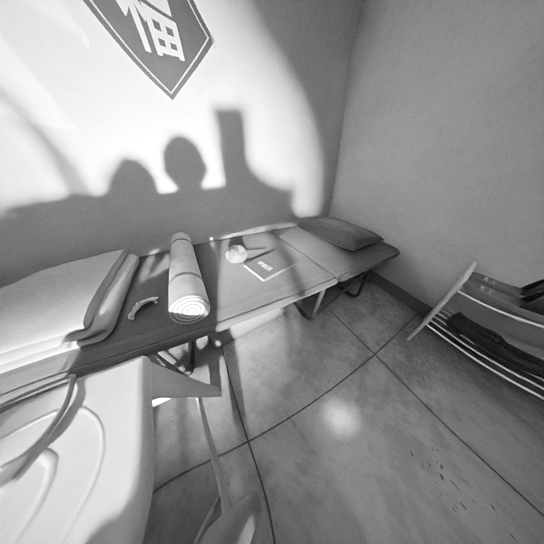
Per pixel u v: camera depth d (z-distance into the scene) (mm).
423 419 358
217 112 559
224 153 663
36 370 251
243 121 618
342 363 550
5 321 257
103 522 90
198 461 322
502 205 375
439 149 465
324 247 746
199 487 281
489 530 252
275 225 1013
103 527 89
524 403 378
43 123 371
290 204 975
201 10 384
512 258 382
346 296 866
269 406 445
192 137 575
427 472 283
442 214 530
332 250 716
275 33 469
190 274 410
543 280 332
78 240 566
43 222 474
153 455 123
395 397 426
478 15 364
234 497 269
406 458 300
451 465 291
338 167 946
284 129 708
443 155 461
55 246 530
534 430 342
